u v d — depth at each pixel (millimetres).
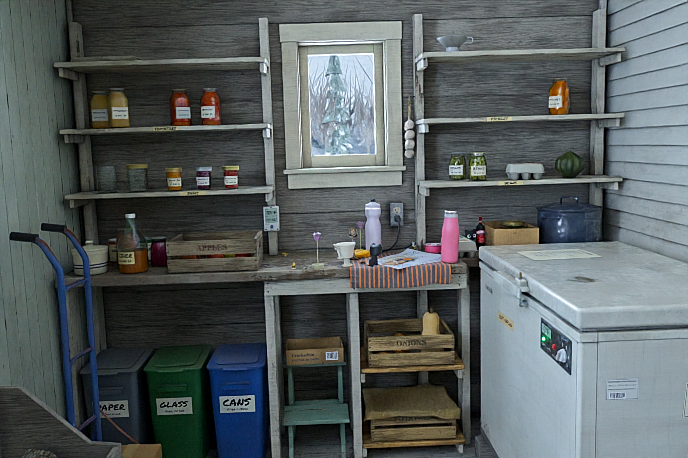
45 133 2740
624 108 2945
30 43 2625
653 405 1795
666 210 2624
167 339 3246
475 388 3331
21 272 2478
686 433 1809
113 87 3084
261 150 3143
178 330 3242
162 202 3159
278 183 3166
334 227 3202
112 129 2814
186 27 3060
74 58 2801
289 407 3006
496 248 2760
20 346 2449
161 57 3074
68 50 3028
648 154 2750
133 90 3088
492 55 2838
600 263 2367
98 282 2704
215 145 3133
